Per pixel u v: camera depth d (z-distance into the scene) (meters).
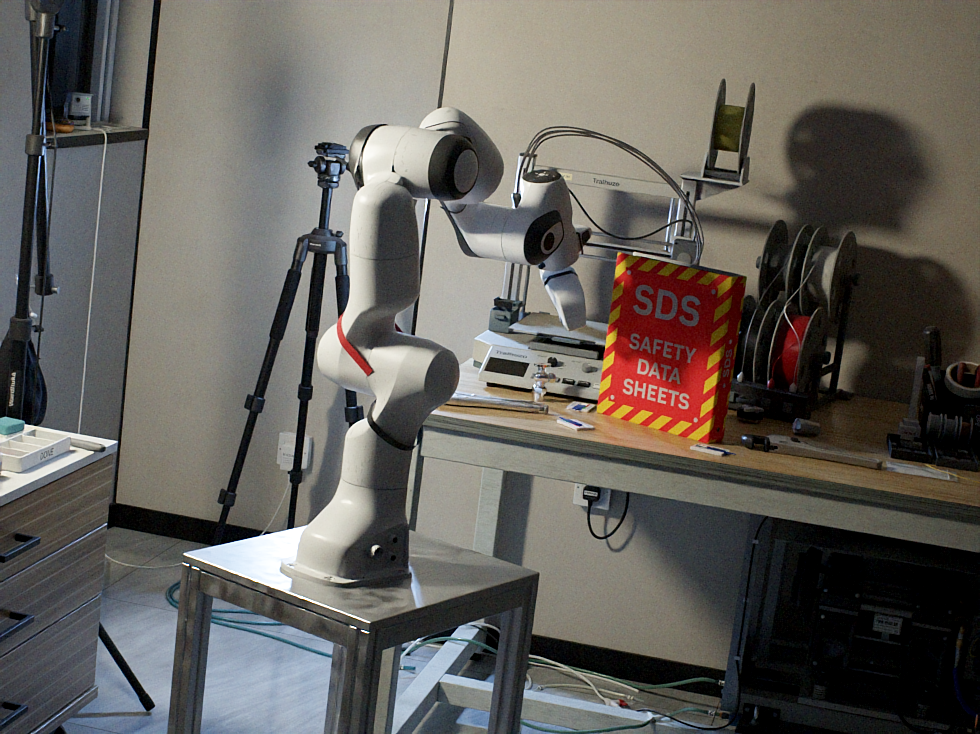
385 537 3.036
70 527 3.298
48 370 4.558
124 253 4.900
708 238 4.208
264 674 4.140
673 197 3.967
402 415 2.996
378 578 3.010
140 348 5.008
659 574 4.348
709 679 4.188
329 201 4.512
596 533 4.367
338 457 4.927
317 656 4.295
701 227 4.208
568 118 4.239
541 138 3.947
